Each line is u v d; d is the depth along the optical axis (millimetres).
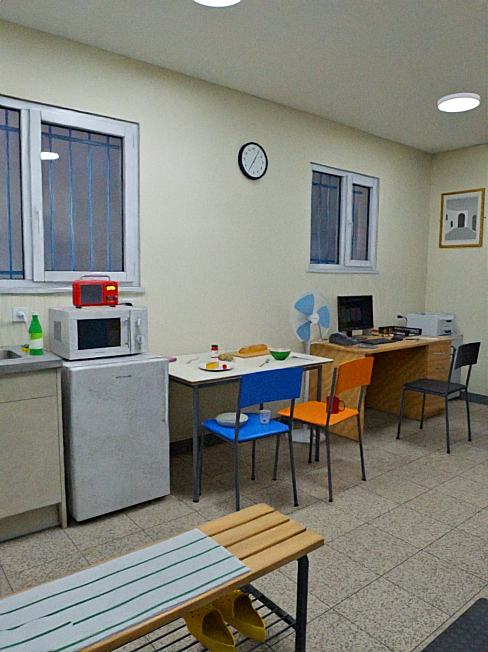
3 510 2216
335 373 2690
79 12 2435
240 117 3541
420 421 4325
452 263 5100
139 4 2365
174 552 1457
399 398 4487
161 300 3274
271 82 3345
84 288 2637
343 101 3688
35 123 2660
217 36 2693
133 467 2577
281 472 3170
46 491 2338
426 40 2687
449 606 1857
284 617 1578
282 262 3946
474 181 4852
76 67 2766
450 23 2491
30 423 2261
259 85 3401
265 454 3491
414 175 5023
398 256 4971
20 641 1075
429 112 3886
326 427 2755
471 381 5010
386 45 2762
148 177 3125
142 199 3114
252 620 1523
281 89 3470
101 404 2429
